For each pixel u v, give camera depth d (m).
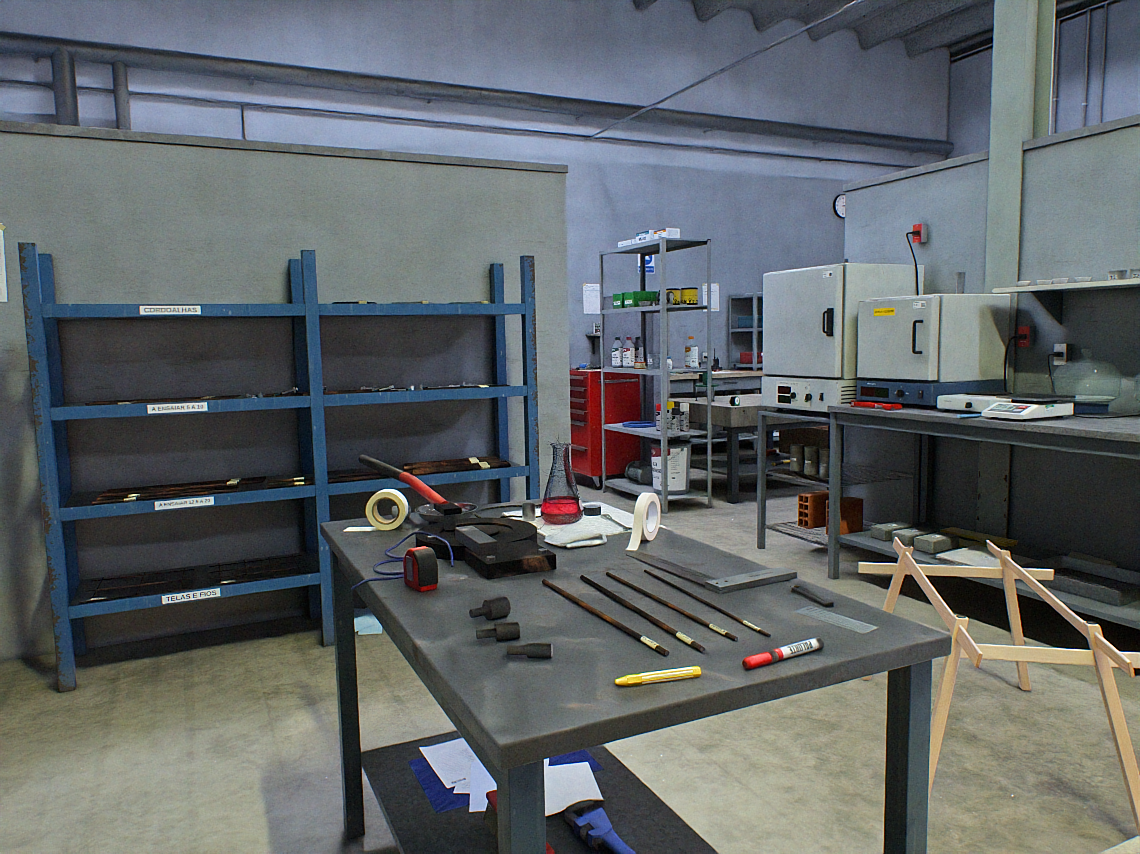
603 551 1.687
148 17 6.419
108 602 3.007
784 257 9.279
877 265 4.155
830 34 9.271
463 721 1.001
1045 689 2.825
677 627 1.239
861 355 4.043
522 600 1.382
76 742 2.588
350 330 3.732
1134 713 2.637
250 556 3.636
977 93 9.773
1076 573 3.343
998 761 2.361
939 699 2.063
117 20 6.333
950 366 3.723
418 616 1.312
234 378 3.541
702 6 8.391
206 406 3.088
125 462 3.391
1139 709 2.664
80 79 6.265
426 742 2.131
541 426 4.183
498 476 3.620
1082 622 2.072
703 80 6.331
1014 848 1.965
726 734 2.554
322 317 3.636
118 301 3.328
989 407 3.307
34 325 2.830
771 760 2.393
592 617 1.291
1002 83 3.864
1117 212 3.453
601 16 8.056
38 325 2.835
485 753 1.028
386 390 3.516
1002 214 3.908
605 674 1.072
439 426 3.953
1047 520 3.825
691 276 8.773
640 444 6.997
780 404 4.516
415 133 7.386
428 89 7.203
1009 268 3.894
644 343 6.589
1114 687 1.983
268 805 2.213
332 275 3.676
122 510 2.999
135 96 6.430
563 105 7.760
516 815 0.926
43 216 3.193
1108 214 3.487
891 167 9.840
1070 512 3.723
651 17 8.290
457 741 2.132
